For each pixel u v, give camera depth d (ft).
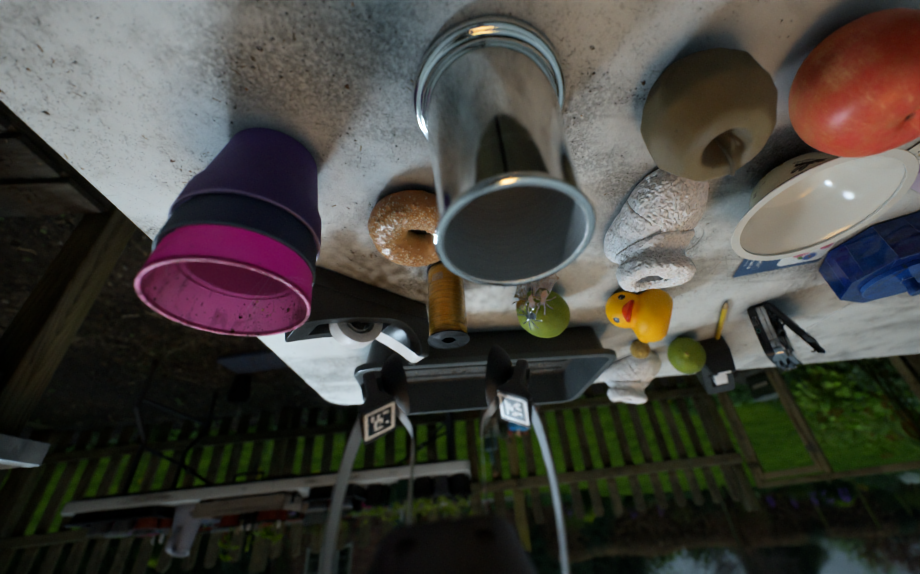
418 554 0.370
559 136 0.604
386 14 0.677
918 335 2.554
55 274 2.655
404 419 0.660
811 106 0.759
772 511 55.146
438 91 0.693
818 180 1.109
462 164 0.560
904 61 0.644
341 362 1.932
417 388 2.278
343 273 1.304
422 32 0.707
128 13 0.636
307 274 0.722
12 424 2.233
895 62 0.649
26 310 2.491
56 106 0.749
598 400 9.882
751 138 0.731
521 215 0.802
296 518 6.705
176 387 8.017
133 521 5.424
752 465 8.877
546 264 0.702
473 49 0.681
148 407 8.824
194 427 10.464
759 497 53.523
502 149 0.541
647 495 54.882
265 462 14.955
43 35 0.650
